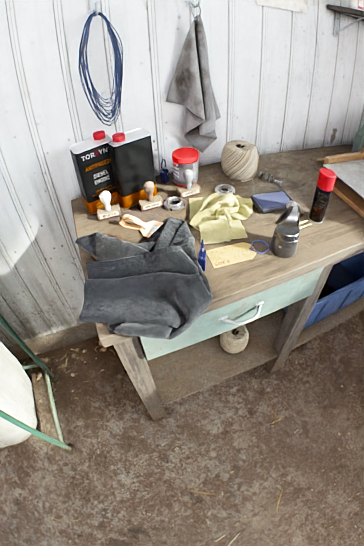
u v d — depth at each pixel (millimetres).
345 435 1043
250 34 701
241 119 925
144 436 1116
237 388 1254
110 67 654
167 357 1183
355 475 902
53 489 916
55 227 946
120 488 951
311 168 958
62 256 1040
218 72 775
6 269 967
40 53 548
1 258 927
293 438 1073
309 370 1285
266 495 911
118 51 602
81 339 1423
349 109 1029
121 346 648
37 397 1215
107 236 630
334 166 815
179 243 675
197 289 565
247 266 661
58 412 1173
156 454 1061
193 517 865
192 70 694
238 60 761
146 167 767
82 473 985
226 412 1181
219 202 751
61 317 1257
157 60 687
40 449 1040
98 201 789
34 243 946
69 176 844
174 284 572
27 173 774
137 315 560
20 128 672
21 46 509
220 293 614
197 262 627
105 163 728
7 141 678
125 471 1005
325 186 671
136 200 817
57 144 756
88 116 737
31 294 1094
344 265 1461
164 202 815
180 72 720
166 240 686
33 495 880
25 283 1048
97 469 1004
